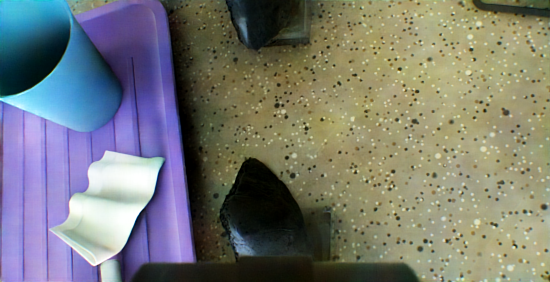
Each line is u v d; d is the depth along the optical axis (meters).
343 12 0.383
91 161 0.391
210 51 0.400
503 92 0.336
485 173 0.323
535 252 0.303
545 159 0.317
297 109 0.368
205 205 0.362
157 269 0.121
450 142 0.334
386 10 0.375
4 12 0.364
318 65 0.374
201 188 0.366
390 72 0.359
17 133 0.417
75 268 0.367
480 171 0.324
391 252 0.322
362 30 0.375
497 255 0.307
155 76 0.400
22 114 0.420
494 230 0.312
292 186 0.351
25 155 0.408
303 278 0.115
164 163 0.375
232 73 0.390
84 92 0.362
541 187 0.313
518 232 0.308
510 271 0.303
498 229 0.311
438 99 0.345
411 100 0.349
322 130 0.358
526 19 0.347
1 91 0.363
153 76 0.401
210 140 0.377
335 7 0.386
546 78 0.332
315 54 0.378
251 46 0.360
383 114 0.351
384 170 0.339
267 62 0.385
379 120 0.350
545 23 0.344
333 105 0.362
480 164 0.326
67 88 0.348
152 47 0.409
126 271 0.357
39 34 0.383
